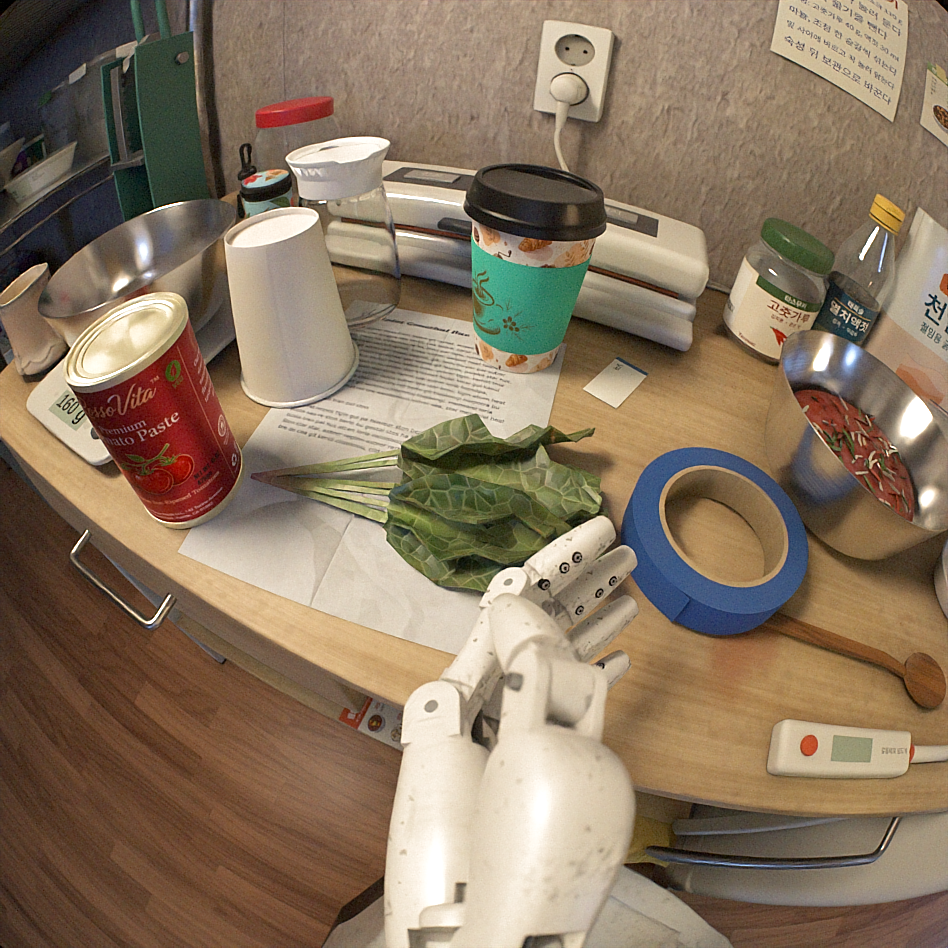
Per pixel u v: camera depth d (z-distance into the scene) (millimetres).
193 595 237
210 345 327
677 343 370
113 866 571
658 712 211
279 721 885
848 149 296
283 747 852
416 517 248
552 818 54
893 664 206
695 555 267
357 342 360
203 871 639
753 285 354
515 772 63
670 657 229
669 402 345
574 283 291
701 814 662
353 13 361
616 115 395
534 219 243
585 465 302
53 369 311
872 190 313
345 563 250
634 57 333
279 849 712
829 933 494
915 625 235
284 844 721
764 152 354
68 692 813
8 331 277
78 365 175
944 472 238
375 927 427
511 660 88
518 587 143
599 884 50
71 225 795
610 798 58
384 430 307
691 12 263
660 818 609
